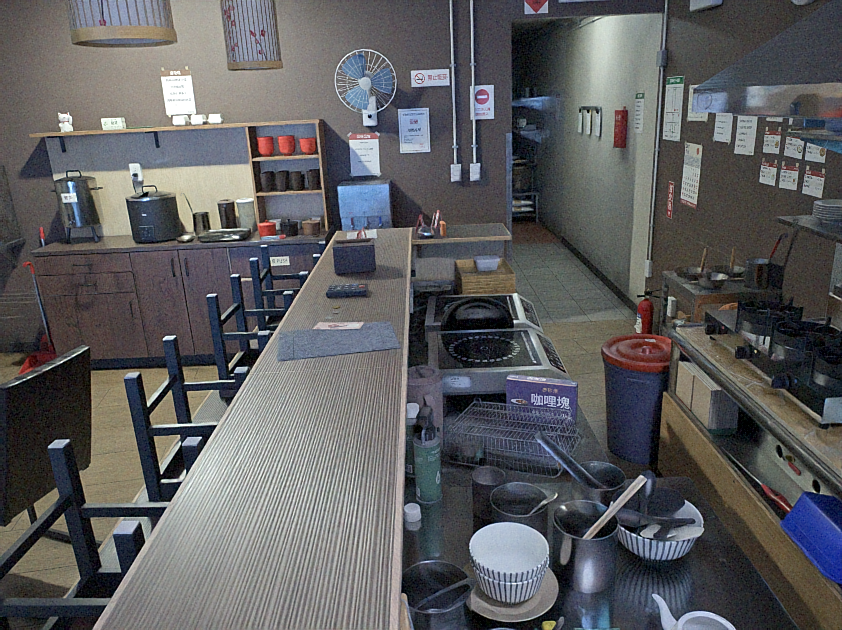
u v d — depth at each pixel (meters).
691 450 2.547
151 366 4.764
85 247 4.496
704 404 2.487
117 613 0.871
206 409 2.375
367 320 1.996
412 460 1.735
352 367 1.645
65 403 2.377
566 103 7.485
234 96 4.599
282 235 4.473
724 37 3.611
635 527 1.379
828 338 2.056
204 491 1.140
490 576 1.221
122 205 4.818
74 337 4.632
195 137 4.668
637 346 3.252
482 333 2.432
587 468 1.587
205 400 2.449
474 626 1.235
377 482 1.141
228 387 1.980
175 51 4.504
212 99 4.604
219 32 4.467
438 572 1.252
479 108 4.629
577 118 7.005
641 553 1.346
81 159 4.712
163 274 4.490
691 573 1.342
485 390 2.119
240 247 4.452
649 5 4.429
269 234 4.516
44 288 4.517
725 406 2.440
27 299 5.061
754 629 1.197
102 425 3.891
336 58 4.524
